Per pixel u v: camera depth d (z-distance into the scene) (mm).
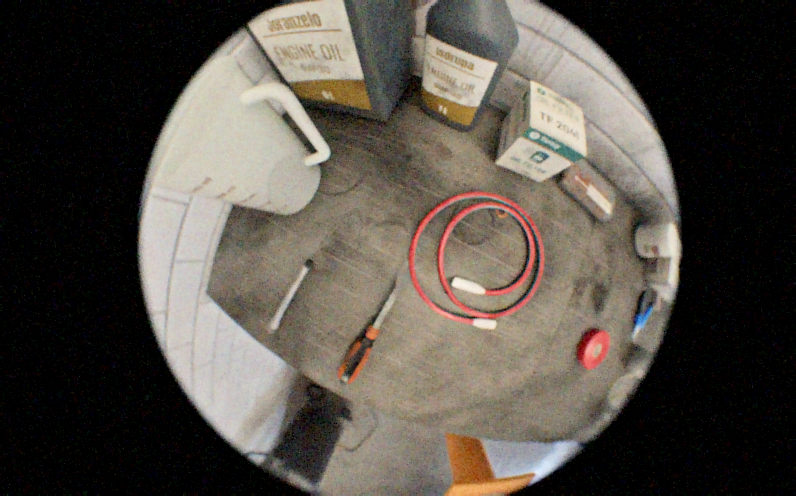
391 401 249
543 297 259
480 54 134
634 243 263
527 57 172
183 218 192
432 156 275
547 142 181
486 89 179
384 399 249
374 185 272
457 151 275
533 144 196
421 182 272
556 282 260
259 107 118
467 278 262
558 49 135
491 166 273
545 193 270
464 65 155
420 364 254
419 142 276
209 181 107
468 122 248
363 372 253
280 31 116
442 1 101
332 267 264
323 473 552
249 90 93
